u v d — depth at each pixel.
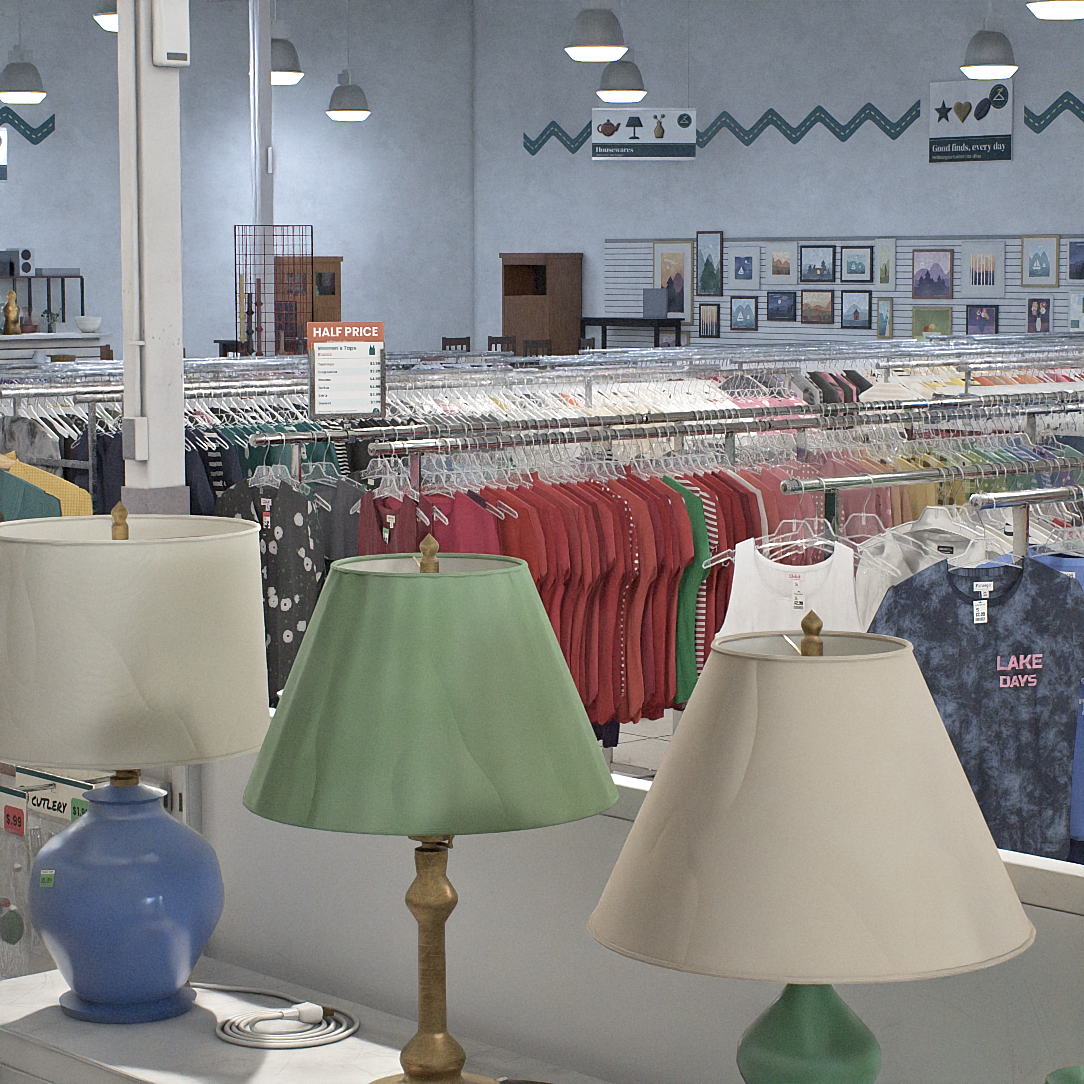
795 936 1.847
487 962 2.559
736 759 1.900
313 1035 2.539
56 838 2.618
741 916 1.861
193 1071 2.441
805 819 1.870
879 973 1.840
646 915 1.907
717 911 1.869
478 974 2.570
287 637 7.799
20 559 2.506
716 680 1.939
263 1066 2.456
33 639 2.501
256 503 7.871
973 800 1.954
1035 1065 2.095
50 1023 2.596
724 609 8.099
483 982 2.565
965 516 6.640
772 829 1.872
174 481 7.860
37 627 2.499
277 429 10.412
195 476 10.011
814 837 1.866
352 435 8.001
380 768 2.162
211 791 2.866
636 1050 2.419
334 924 2.727
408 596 2.197
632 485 7.867
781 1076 1.955
